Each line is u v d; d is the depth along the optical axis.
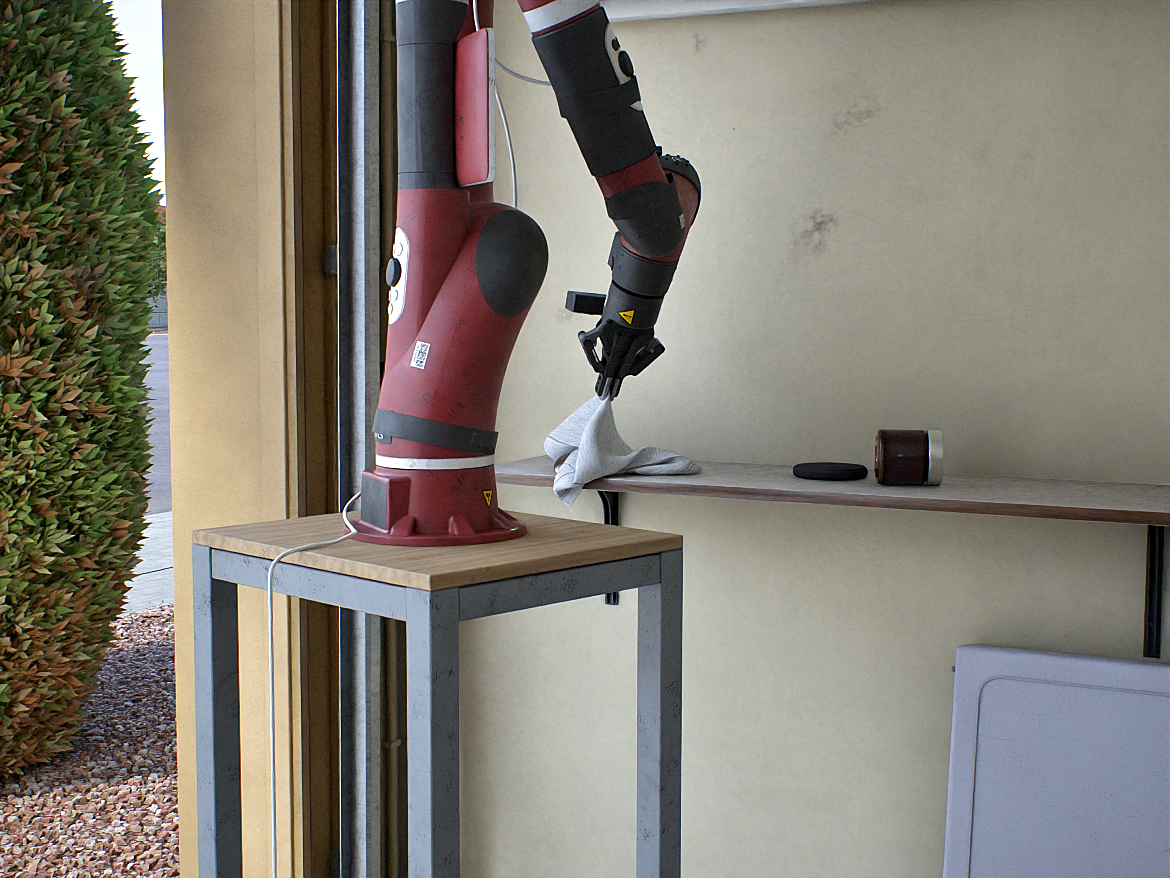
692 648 2.441
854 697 2.331
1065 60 2.128
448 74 1.778
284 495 2.416
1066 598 2.183
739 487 2.083
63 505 3.904
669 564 1.829
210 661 1.861
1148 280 2.103
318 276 2.438
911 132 2.228
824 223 2.294
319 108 2.423
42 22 3.738
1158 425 2.112
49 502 3.714
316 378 2.445
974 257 2.202
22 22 3.695
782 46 2.301
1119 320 2.123
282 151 2.373
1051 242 2.155
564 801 2.563
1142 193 2.098
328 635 2.501
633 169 1.930
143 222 4.132
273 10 2.354
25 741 3.983
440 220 1.786
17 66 3.660
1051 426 2.174
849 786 2.345
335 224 2.447
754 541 2.381
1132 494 2.010
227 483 2.477
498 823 2.622
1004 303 2.189
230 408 2.463
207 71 2.431
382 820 2.668
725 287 2.370
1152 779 2.050
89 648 4.106
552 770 2.569
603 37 1.881
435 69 1.772
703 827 2.456
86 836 3.545
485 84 1.706
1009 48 2.159
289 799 2.459
